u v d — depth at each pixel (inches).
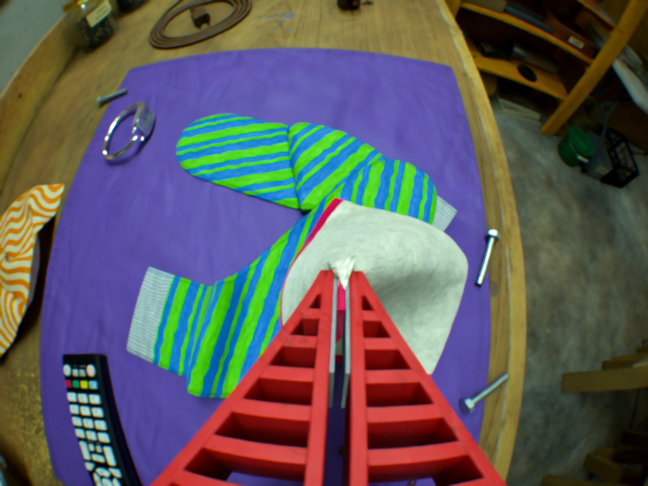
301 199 8.04
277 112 9.77
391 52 11.08
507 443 6.34
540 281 43.44
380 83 10.30
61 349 6.99
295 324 2.81
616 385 24.76
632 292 41.78
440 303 6.98
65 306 7.51
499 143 9.64
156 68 10.96
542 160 51.69
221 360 6.84
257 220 8.50
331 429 6.71
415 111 9.87
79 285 7.78
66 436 5.88
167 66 10.95
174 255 8.15
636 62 26.01
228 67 10.66
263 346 7.33
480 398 6.58
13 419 5.52
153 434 6.41
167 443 6.35
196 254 8.17
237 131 9.38
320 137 8.88
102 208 8.66
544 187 49.51
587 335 39.67
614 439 29.99
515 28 42.55
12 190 9.15
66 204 8.75
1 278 6.97
